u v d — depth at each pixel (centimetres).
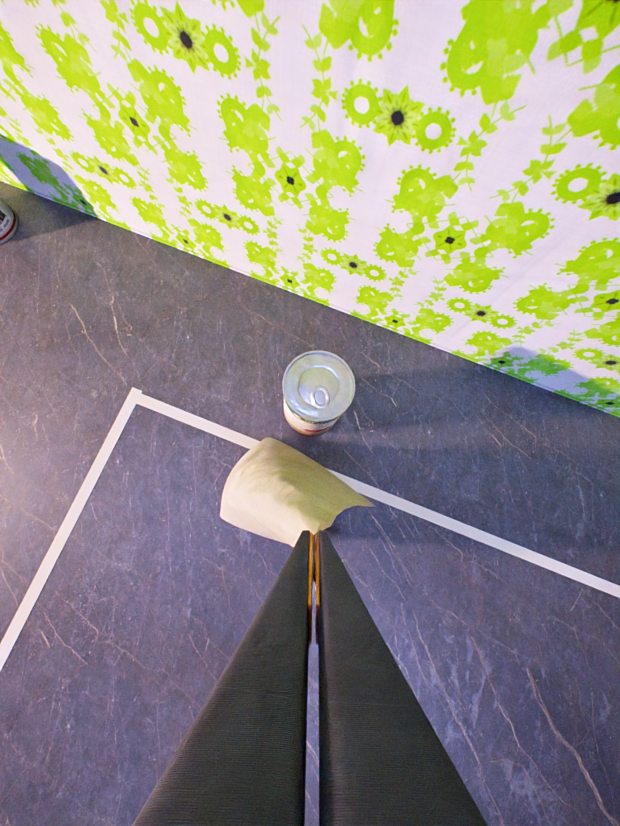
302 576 12.3
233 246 42.0
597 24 15.4
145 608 37.5
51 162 39.7
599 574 41.4
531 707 37.8
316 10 18.5
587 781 36.6
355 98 21.8
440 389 45.3
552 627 39.8
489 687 38.0
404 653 38.2
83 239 46.8
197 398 43.0
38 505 39.1
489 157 22.1
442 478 42.7
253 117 25.5
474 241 28.5
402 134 22.7
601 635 39.9
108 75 26.6
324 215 31.9
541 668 38.7
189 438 41.8
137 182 37.4
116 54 24.8
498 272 30.6
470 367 46.3
